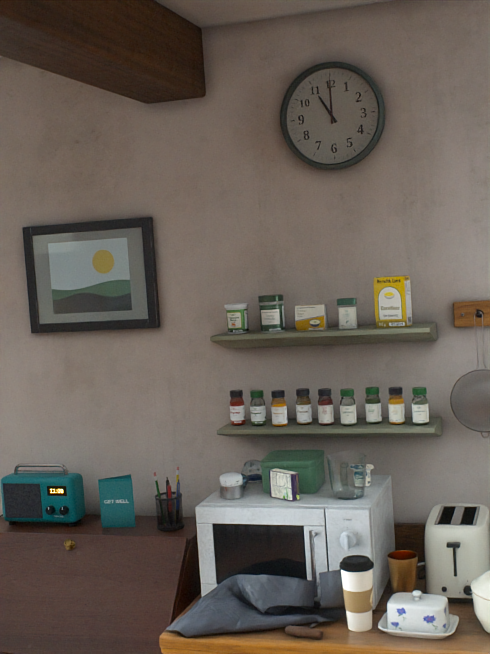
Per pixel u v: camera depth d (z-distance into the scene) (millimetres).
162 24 2506
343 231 2726
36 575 2740
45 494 2910
